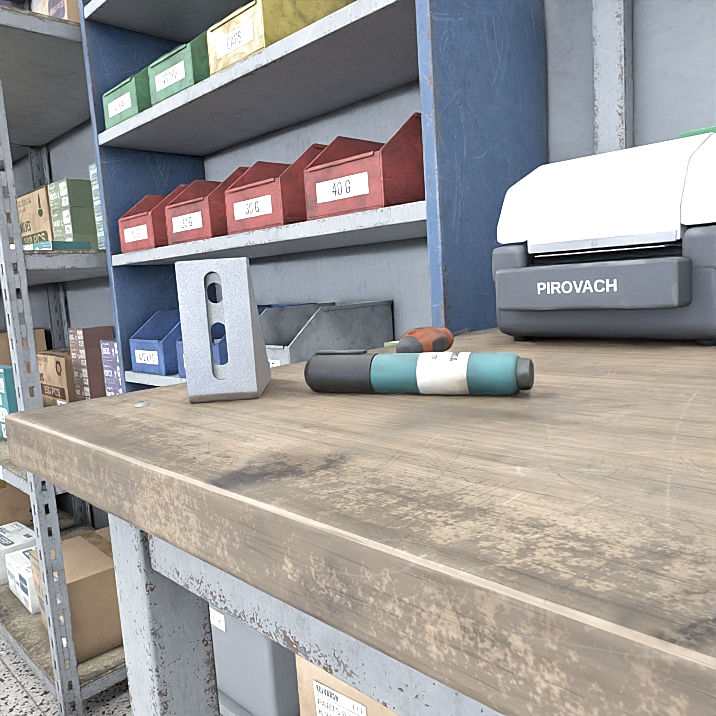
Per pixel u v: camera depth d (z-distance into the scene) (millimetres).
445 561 136
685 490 167
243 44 926
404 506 169
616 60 765
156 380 1256
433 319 734
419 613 139
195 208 1079
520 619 120
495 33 773
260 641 1140
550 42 867
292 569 172
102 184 1309
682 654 100
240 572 191
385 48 859
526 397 303
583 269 452
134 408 343
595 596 117
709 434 219
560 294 467
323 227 850
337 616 160
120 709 1432
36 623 1645
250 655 1174
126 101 1199
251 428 275
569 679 114
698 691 98
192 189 1187
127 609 365
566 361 412
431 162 706
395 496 177
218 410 321
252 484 196
